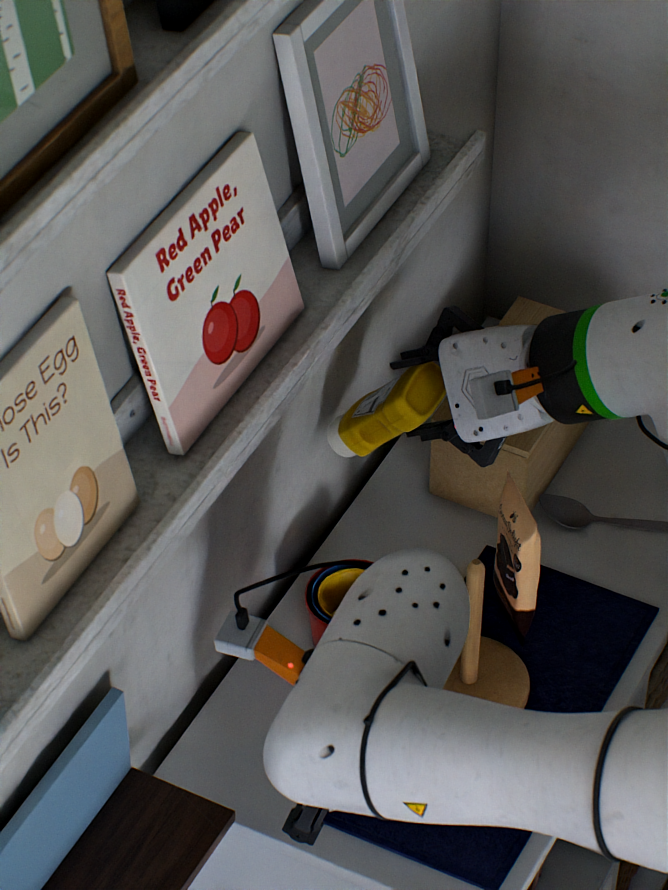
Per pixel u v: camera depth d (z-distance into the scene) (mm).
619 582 2377
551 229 2588
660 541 2419
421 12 2224
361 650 1798
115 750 2062
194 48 1592
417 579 1844
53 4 1490
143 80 1596
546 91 2468
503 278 2669
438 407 2406
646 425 2547
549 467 2453
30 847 1960
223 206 1902
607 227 2547
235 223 1921
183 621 2185
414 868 2118
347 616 1832
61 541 1771
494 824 1715
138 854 2038
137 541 1834
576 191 2536
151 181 1822
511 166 2558
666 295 2000
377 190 2124
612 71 2410
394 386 2218
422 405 2205
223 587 2250
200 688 2283
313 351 1978
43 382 1718
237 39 1641
